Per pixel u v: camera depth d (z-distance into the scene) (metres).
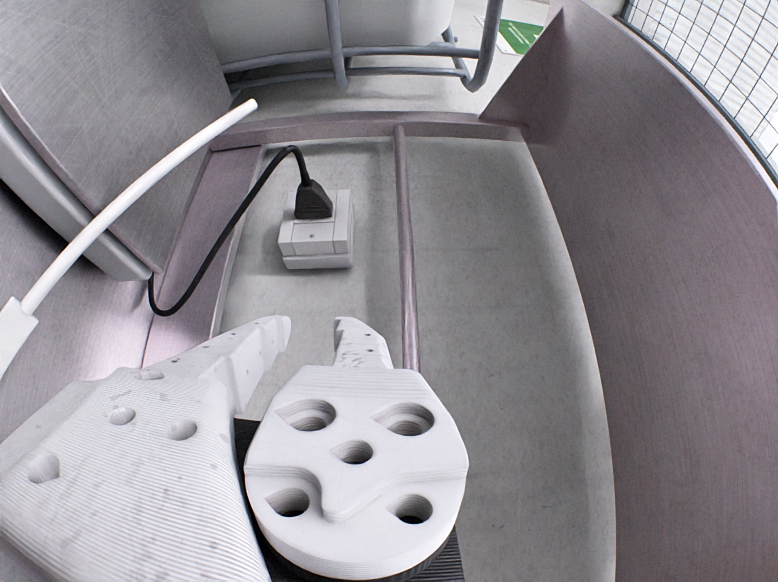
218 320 0.349
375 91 0.594
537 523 0.266
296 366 0.349
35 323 0.145
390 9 0.368
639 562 0.176
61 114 0.126
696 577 0.110
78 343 0.222
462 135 0.460
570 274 0.395
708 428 0.147
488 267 0.401
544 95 0.375
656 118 0.188
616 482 0.243
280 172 0.486
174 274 0.368
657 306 0.216
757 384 0.111
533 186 0.467
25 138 0.111
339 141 0.517
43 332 0.182
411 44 0.441
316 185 0.326
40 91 0.103
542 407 0.322
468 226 0.430
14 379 0.146
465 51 0.405
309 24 0.384
